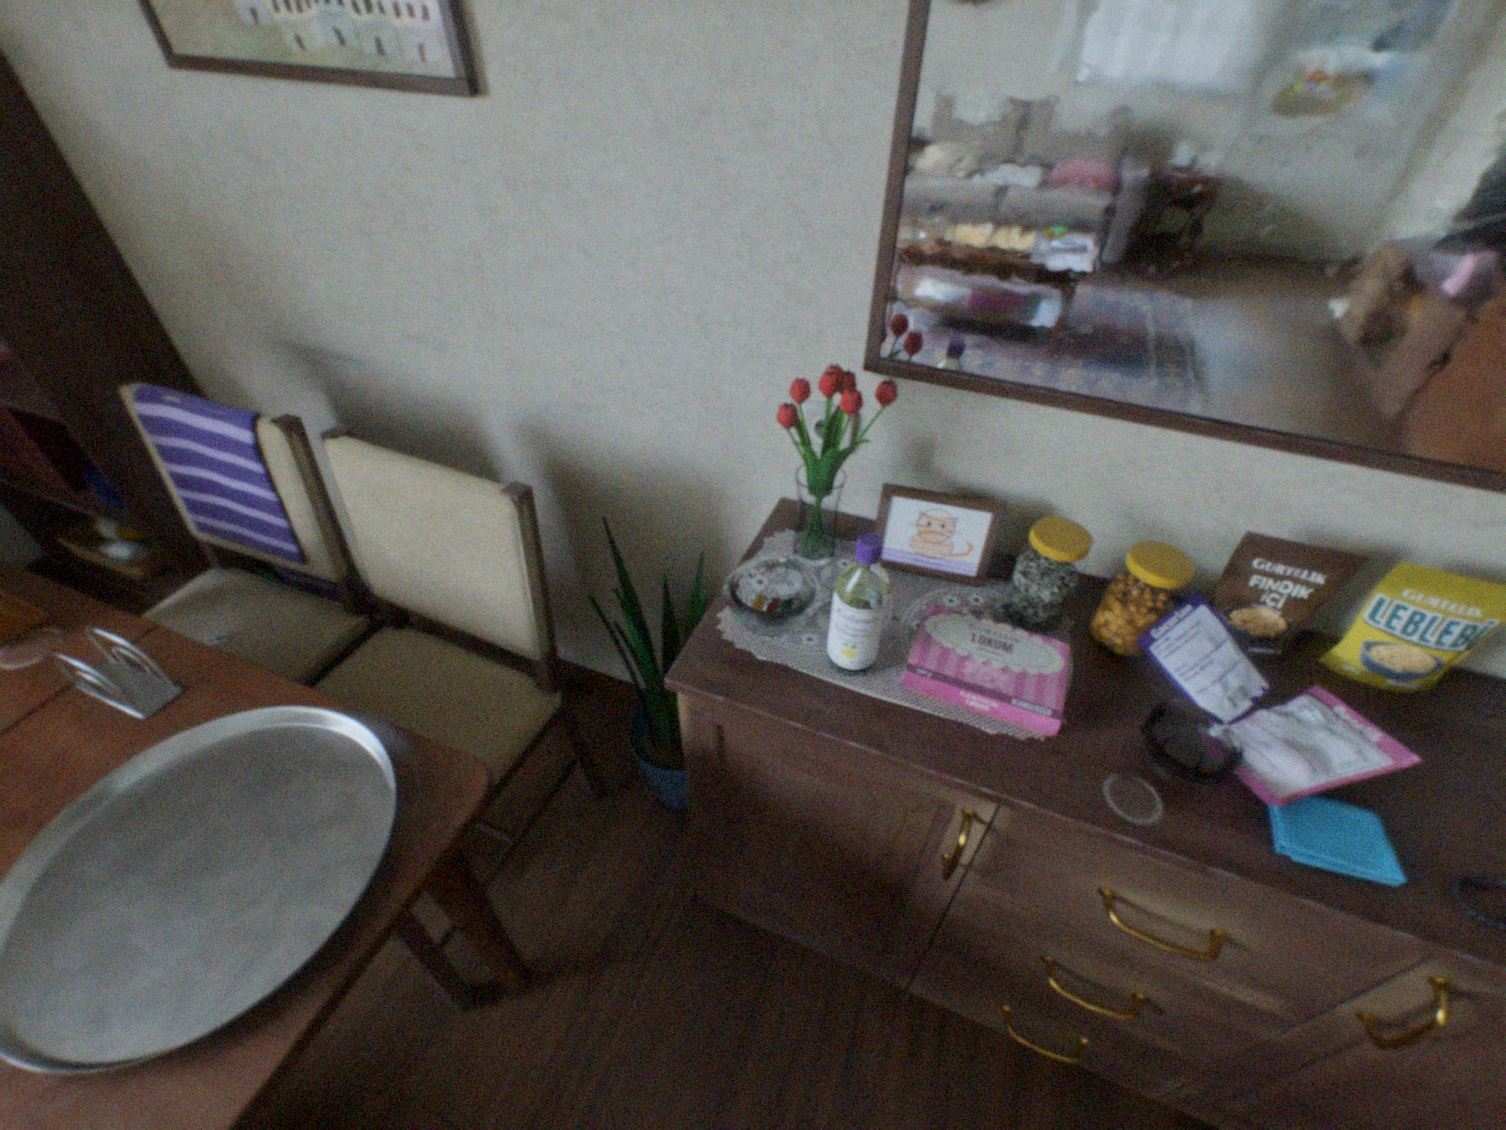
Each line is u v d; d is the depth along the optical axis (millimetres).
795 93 827
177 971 695
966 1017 1332
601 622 1709
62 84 1267
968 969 1142
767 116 854
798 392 916
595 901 1481
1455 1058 802
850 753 879
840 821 999
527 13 885
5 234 1337
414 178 1106
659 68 867
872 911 1145
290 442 1211
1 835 799
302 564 1368
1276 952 803
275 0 986
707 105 872
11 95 1295
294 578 1612
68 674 939
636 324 1119
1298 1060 931
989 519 1000
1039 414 960
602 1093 1233
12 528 2084
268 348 1527
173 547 1773
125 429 1607
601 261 1071
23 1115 610
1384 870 721
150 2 1066
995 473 1042
